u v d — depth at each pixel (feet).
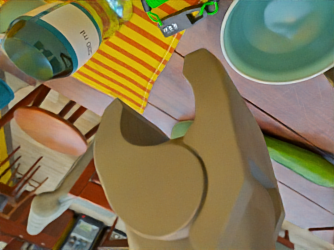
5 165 10.993
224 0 0.857
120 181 0.359
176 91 1.285
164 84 1.271
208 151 0.302
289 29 0.819
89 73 1.382
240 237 0.275
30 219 4.780
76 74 1.423
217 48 1.013
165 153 0.340
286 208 1.969
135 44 1.121
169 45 1.067
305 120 1.179
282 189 1.753
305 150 1.293
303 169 1.252
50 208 3.823
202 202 0.275
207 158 0.297
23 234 15.109
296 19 0.791
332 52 0.714
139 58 1.179
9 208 15.420
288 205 1.918
